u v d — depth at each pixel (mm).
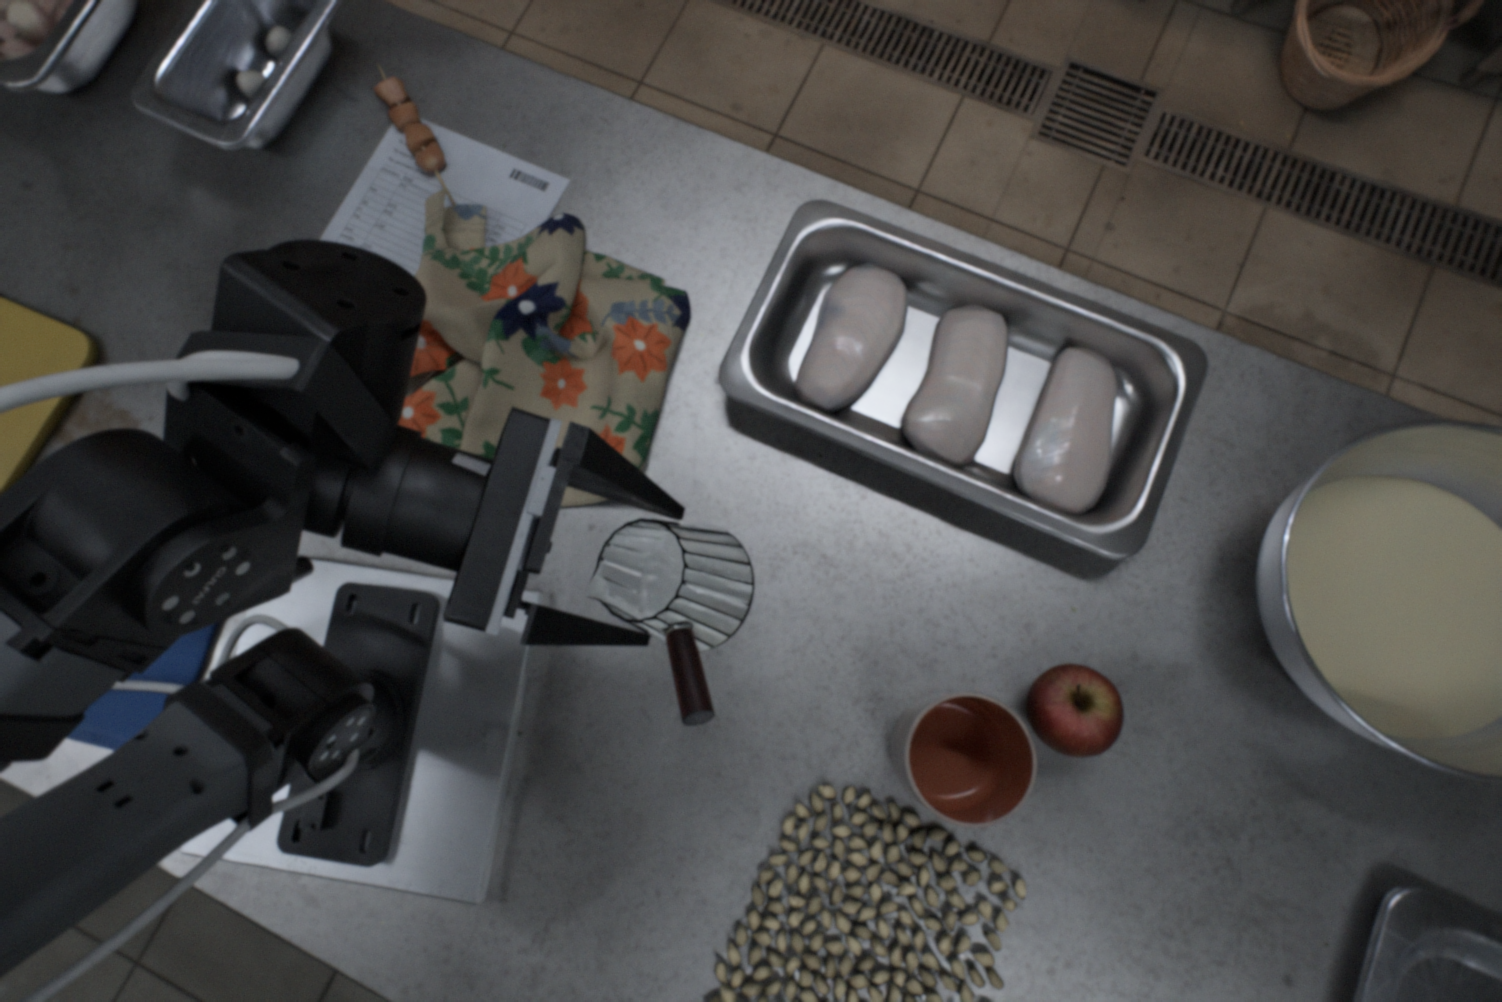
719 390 673
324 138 743
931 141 1665
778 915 585
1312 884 574
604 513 655
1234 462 640
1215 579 621
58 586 287
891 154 1663
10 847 374
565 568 647
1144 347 629
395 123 728
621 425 637
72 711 303
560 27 1768
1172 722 601
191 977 1391
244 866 610
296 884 605
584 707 623
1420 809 581
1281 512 567
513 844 604
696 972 580
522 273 674
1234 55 1674
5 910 358
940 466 609
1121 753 598
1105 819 589
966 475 608
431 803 597
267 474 323
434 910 597
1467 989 556
